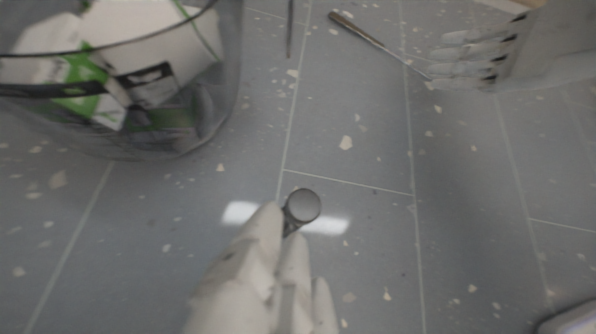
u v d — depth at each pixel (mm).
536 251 263
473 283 234
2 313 157
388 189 255
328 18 344
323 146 259
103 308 169
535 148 328
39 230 178
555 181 312
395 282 218
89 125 113
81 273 174
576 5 176
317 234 220
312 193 137
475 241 252
